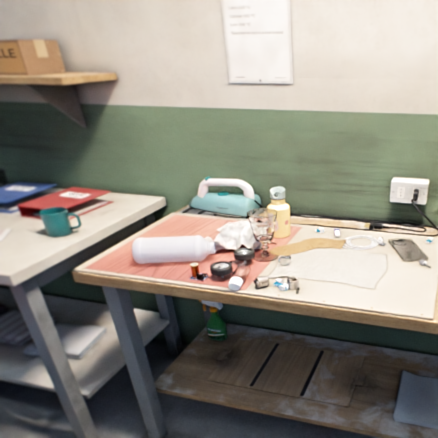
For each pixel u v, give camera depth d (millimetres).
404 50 1344
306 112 1517
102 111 1725
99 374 1736
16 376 1729
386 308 1085
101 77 1560
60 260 1374
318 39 1392
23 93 1779
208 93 1576
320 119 1517
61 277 2275
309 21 1373
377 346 1952
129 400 1925
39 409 1880
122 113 1707
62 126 1809
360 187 1602
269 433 1756
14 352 1865
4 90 1796
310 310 1125
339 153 1559
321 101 1486
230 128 1620
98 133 1781
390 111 1443
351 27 1351
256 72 1489
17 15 1618
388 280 1215
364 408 1565
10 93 1796
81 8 1543
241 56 1476
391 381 1690
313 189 1655
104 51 1600
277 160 1635
